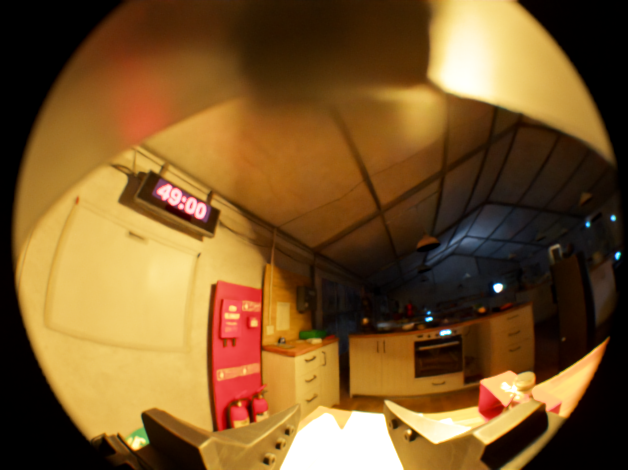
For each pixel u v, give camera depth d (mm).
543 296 1644
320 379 1351
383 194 2163
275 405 1041
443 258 8555
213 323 1014
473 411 179
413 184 2173
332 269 3142
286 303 1785
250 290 1393
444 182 2356
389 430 51
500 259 6746
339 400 1598
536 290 1817
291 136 1212
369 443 197
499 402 148
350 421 291
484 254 7095
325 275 3014
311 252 2614
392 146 1542
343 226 2488
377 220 2659
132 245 690
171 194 854
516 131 1557
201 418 649
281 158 1340
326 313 2721
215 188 1348
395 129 1375
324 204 1977
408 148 1610
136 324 592
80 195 367
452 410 838
